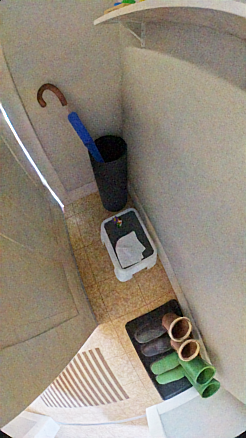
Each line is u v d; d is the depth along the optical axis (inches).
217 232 13.61
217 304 16.10
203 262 17.96
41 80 14.24
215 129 9.18
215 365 17.75
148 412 15.68
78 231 40.10
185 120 12.09
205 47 4.99
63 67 14.16
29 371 5.64
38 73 12.96
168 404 16.66
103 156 33.08
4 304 7.94
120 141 28.71
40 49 9.66
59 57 12.36
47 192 32.34
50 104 18.68
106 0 5.42
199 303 21.95
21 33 5.53
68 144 27.74
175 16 3.21
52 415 13.05
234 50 3.28
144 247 29.14
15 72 10.53
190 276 23.21
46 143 24.79
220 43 3.71
